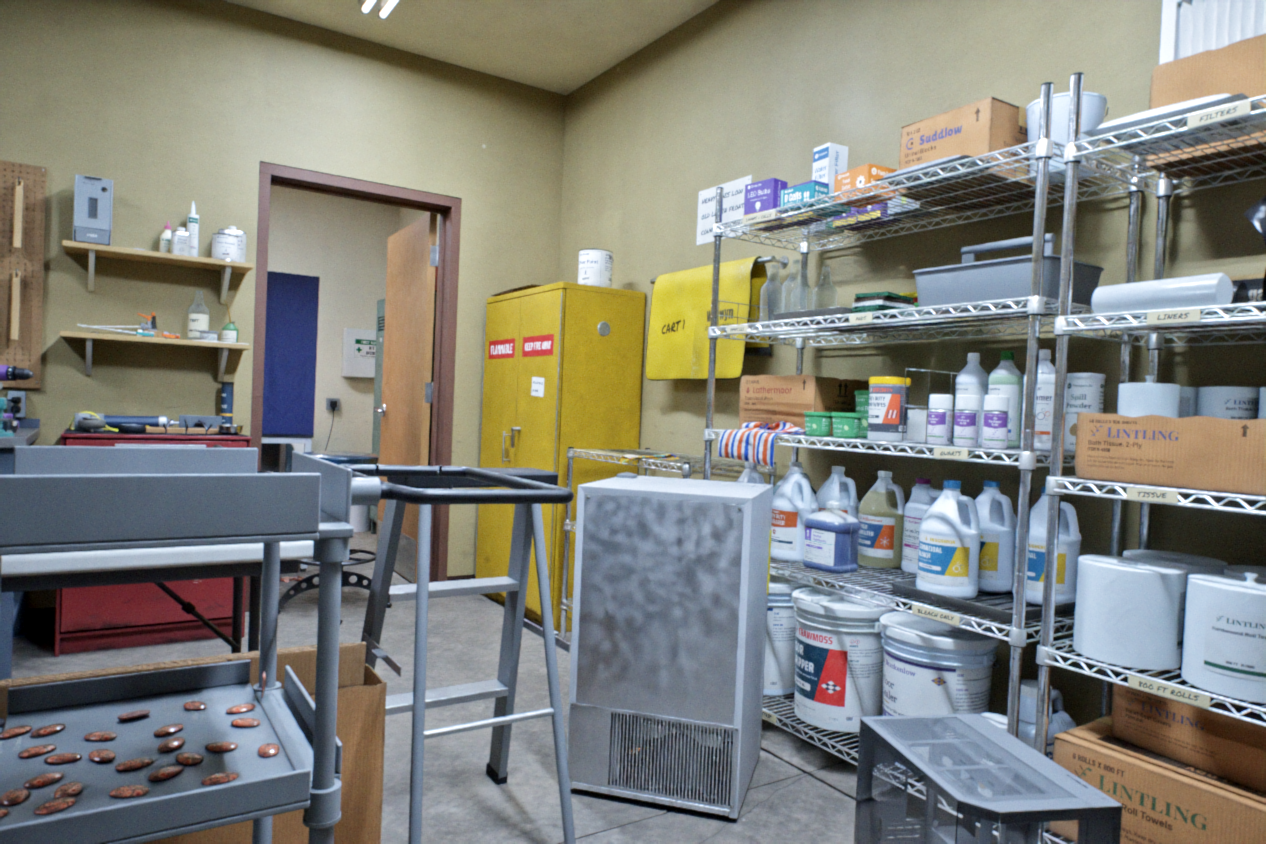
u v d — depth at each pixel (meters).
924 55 2.721
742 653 2.136
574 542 3.902
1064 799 1.408
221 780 1.073
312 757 1.163
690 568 2.173
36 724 1.232
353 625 3.858
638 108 4.178
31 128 3.469
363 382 7.406
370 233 7.384
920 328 2.608
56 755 1.117
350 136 4.182
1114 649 1.724
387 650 3.498
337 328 7.263
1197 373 2.021
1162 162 1.914
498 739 2.297
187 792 0.964
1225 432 1.587
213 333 3.703
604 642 2.242
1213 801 1.568
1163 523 2.077
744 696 2.168
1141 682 1.654
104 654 3.280
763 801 2.281
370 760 1.722
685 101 3.840
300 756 1.164
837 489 2.752
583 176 4.640
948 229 2.628
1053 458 1.826
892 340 2.757
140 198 3.695
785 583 2.741
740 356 3.289
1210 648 1.570
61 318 3.554
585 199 4.614
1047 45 2.365
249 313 3.960
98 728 1.228
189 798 0.964
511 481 1.430
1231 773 1.619
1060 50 2.332
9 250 3.426
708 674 2.162
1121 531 2.114
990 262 2.036
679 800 2.185
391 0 3.626
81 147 3.567
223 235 3.695
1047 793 1.430
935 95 2.682
